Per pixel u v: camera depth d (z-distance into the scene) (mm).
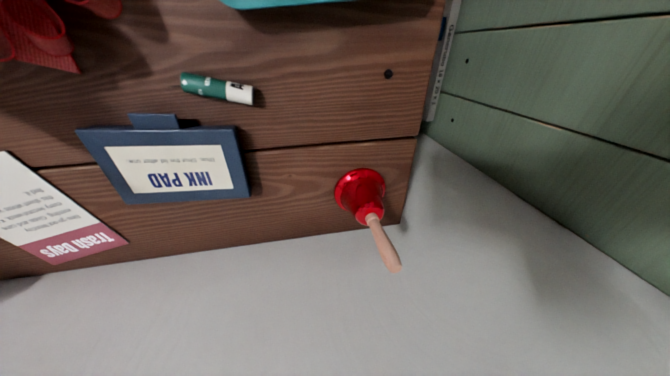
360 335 192
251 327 199
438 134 553
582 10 252
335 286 232
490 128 396
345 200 237
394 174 253
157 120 162
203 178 195
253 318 206
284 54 165
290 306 215
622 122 231
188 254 271
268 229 269
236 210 243
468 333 192
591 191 264
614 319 199
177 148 175
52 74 149
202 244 264
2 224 202
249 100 168
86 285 238
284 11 151
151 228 237
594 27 244
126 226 230
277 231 274
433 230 299
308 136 207
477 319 201
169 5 139
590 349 180
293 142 208
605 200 252
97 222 219
